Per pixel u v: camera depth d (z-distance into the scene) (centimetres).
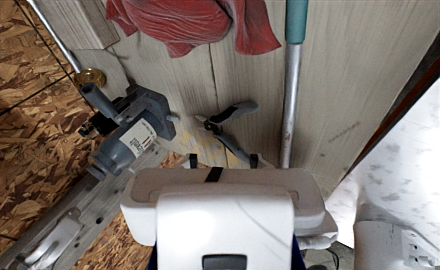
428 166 29.3
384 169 34.3
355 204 45.7
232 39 22.3
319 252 300.0
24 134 43.7
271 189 9.0
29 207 48.9
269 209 8.2
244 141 35.5
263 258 8.6
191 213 8.1
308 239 15.2
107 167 33.6
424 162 29.2
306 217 15.8
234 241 8.3
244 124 32.2
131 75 38.0
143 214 15.2
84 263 70.5
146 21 17.2
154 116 40.4
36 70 42.2
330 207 52.0
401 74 16.3
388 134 29.3
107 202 66.1
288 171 21.3
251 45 20.4
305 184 19.3
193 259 8.5
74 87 51.1
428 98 23.0
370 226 46.5
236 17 17.6
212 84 29.2
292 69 19.8
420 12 12.9
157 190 18.5
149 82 36.7
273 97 25.5
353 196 44.0
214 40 21.5
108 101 30.1
